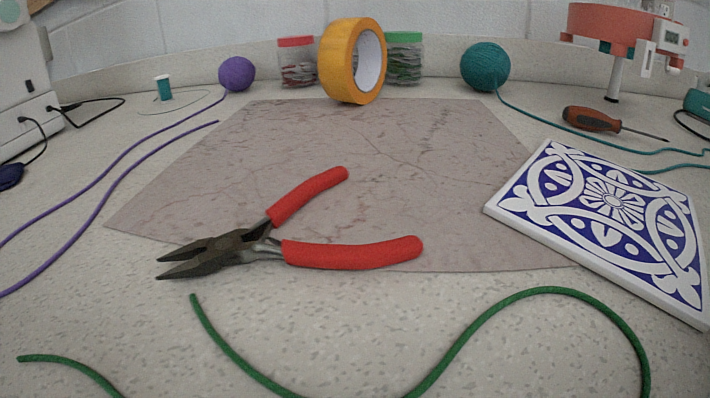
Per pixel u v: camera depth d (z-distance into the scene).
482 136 0.259
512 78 0.464
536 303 0.101
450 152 0.235
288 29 0.545
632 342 0.066
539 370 0.075
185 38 0.590
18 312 0.099
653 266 0.087
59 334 0.094
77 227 0.173
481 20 0.463
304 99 0.409
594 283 0.100
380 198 0.187
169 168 0.248
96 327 0.103
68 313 0.107
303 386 0.086
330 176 0.198
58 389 0.070
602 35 0.240
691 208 0.109
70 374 0.078
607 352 0.069
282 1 0.520
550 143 0.221
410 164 0.223
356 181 0.208
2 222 0.174
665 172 0.162
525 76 0.456
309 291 0.127
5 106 0.296
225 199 0.199
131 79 0.623
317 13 0.520
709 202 0.113
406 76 0.431
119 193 0.215
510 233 0.143
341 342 0.102
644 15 0.187
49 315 0.103
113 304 0.117
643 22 0.190
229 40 0.576
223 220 0.177
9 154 0.307
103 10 0.587
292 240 0.158
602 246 0.110
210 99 0.470
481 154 0.227
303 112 0.357
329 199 0.191
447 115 0.315
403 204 0.179
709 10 0.268
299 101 0.402
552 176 0.175
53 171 0.266
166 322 0.111
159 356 0.095
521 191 0.164
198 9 0.554
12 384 0.063
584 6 0.255
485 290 0.115
